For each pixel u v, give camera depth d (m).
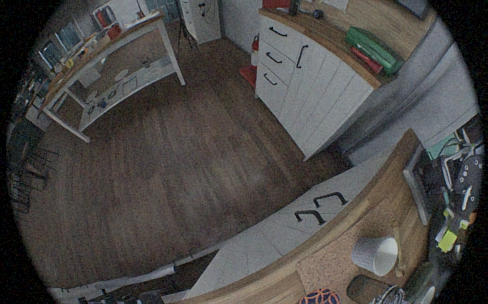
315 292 0.145
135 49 2.349
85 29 1.543
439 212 0.146
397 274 0.121
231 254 0.447
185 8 1.638
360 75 0.434
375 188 0.215
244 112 1.427
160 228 0.981
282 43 0.730
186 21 2.017
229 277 0.248
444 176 0.122
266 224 0.706
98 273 0.700
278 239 0.357
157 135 1.327
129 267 0.805
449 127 0.259
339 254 0.170
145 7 2.325
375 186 0.216
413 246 0.149
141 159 1.221
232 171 1.182
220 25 2.055
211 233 0.985
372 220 0.187
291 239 0.302
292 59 0.744
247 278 0.184
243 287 0.160
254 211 1.054
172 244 0.935
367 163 0.473
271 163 1.209
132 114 1.460
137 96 1.591
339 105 0.622
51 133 1.467
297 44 0.640
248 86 1.588
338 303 0.112
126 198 1.063
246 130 1.340
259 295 0.154
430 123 0.389
